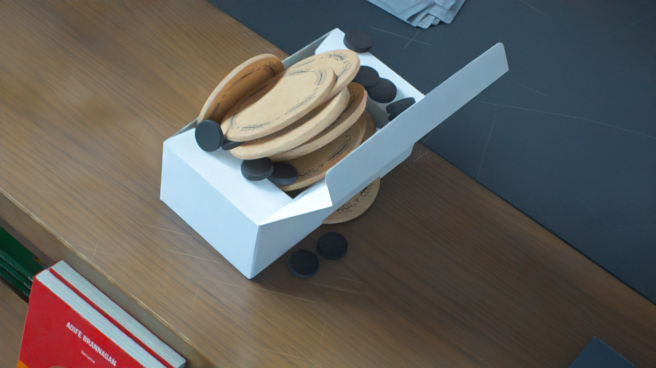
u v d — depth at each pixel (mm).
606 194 1056
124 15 1109
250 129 905
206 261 959
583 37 1176
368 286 966
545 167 1065
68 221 963
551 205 1039
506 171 1055
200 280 947
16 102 1029
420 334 945
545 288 989
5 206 984
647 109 1129
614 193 1058
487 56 882
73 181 987
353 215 998
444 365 931
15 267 1393
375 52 1120
